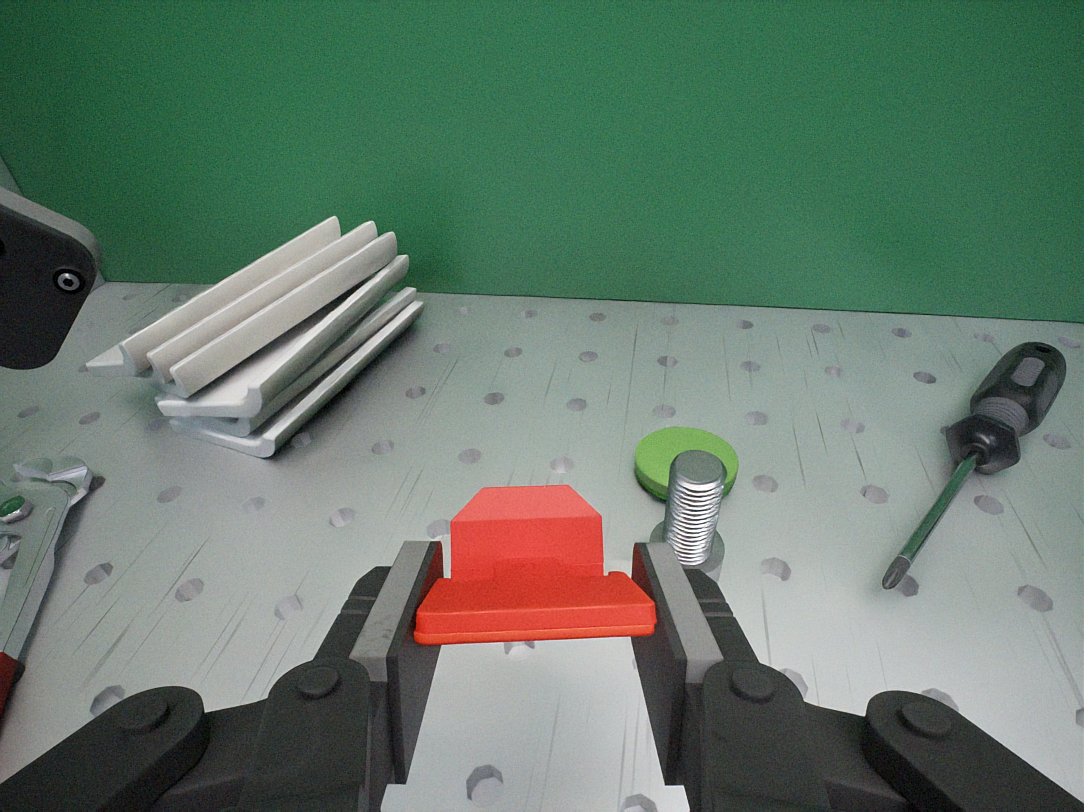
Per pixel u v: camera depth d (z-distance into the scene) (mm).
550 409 340
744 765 61
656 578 99
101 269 515
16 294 75
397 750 83
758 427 317
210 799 64
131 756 60
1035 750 186
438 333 414
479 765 194
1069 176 327
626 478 294
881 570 243
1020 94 308
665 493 272
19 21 387
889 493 275
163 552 273
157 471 318
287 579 258
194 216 461
